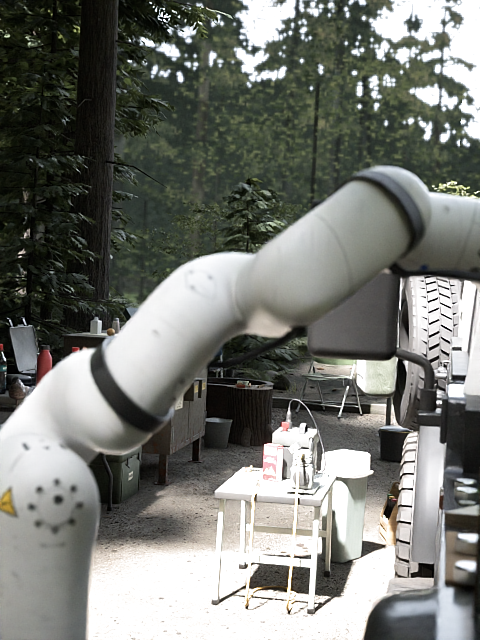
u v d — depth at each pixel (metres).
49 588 1.047
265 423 9.783
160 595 5.028
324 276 1.054
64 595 1.055
